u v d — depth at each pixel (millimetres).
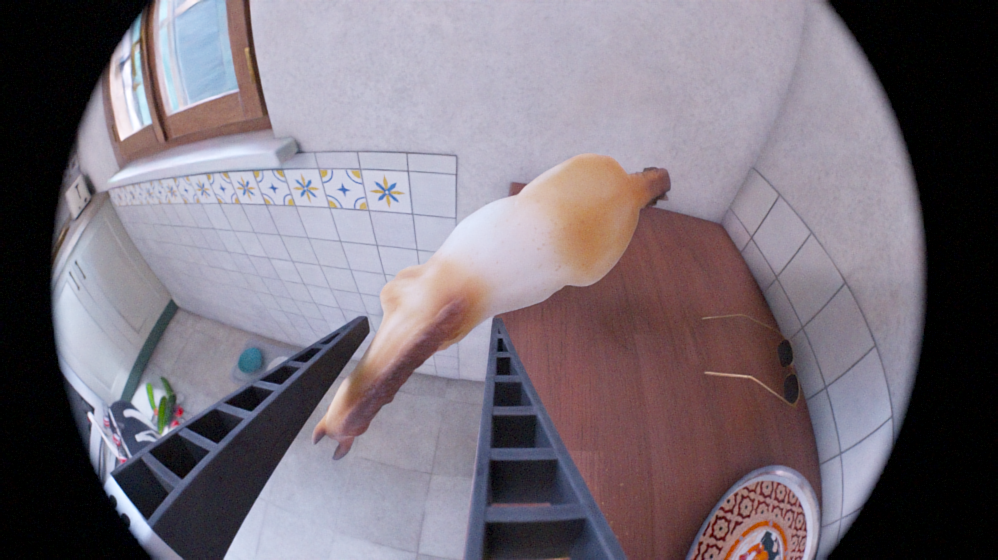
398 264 714
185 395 914
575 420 249
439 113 444
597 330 318
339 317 941
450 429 1045
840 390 188
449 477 921
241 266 806
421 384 1159
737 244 456
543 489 54
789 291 319
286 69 377
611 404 260
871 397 128
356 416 100
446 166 510
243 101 431
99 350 561
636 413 253
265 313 1021
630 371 285
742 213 443
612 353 299
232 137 504
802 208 297
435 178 530
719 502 172
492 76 392
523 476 53
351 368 1170
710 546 154
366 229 639
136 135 435
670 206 514
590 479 212
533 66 373
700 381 276
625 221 112
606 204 107
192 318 1199
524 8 309
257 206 610
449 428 1047
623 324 325
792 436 216
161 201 608
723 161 421
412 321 114
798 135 284
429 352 112
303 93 415
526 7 308
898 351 97
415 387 1147
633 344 307
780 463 197
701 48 296
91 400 412
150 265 930
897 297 111
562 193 105
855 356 174
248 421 54
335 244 684
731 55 286
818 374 235
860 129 147
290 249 716
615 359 294
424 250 673
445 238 637
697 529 170
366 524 767
